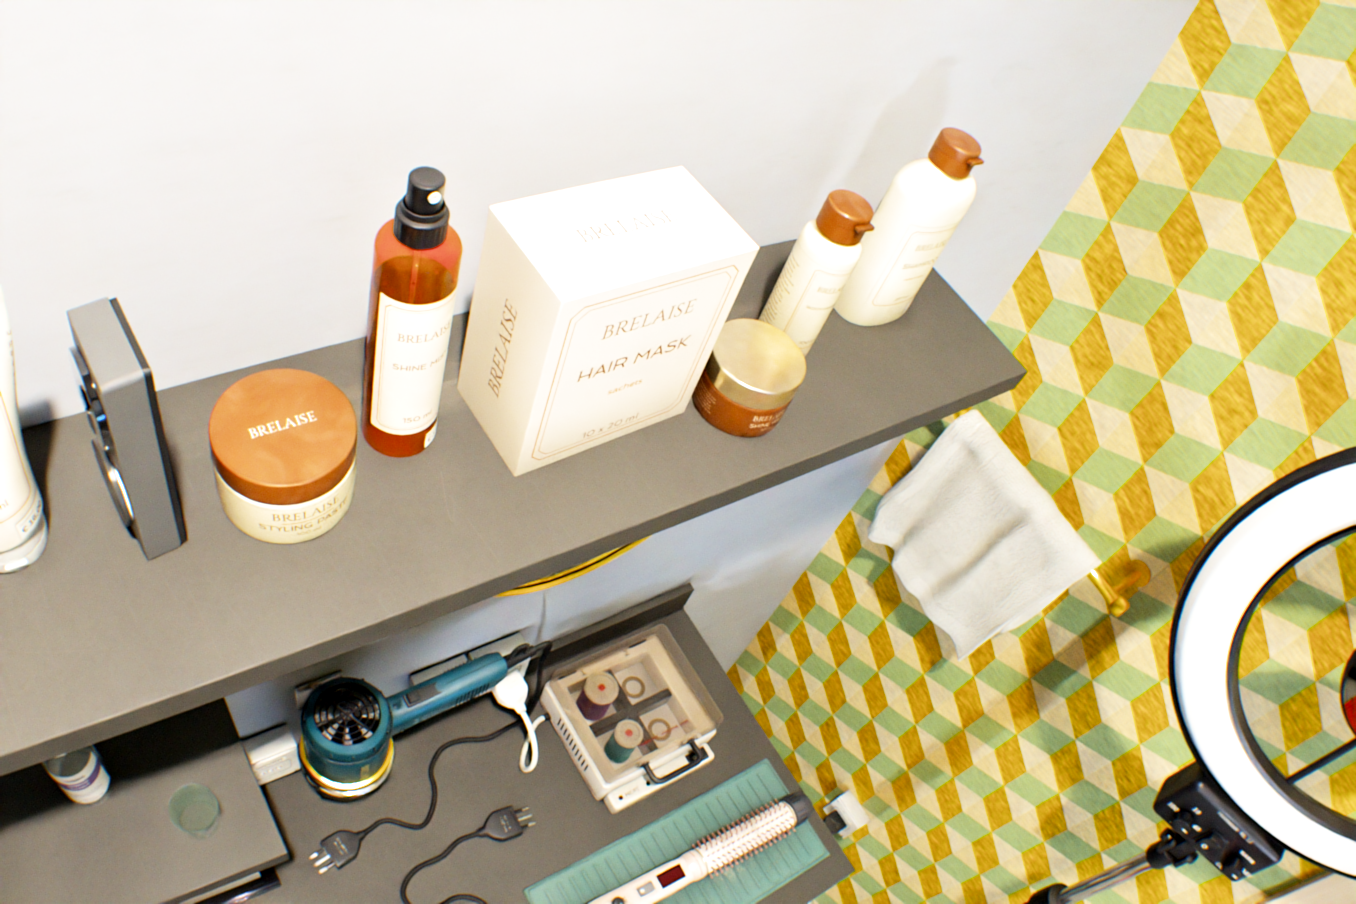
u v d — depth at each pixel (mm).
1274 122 756
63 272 402
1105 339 981
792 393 571
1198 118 819
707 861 1029
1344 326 753
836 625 1510
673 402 571
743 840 1053
